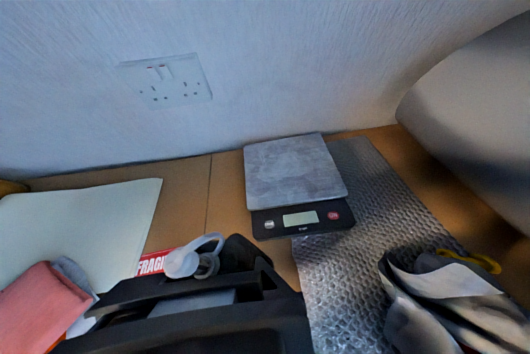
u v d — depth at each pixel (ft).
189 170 1.594
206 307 0.251
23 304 1.045
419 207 1.167
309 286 0.983
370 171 1.360
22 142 1.525
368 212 1.180
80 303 1.000
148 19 0.928
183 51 1.044
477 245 1.031
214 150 1.808
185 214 1.336
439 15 1.078
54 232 1.384
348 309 0.916
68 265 1.211
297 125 1.632
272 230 1.079
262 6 0.920
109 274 1.158
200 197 1.409
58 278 1.128
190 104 1.236
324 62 1.178
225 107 1.385
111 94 1.226
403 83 1.393
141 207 1.417
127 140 1.579
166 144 1.665
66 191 1.558
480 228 1.076
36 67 1.094
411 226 1.106
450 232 1.073
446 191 1.211
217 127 1.550
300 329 0.212
